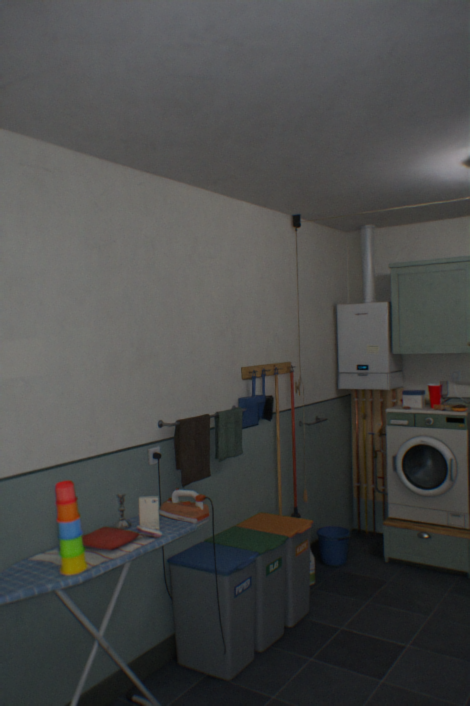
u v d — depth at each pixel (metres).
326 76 2.062
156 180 3.249
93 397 2.870
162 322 3.282
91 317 2.862
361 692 2.945
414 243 4.974
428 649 3.320
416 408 4.560
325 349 4.948
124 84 2.074
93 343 2.872
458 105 2.369
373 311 4.840
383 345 4.807
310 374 4.724
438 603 3.875
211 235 3.657
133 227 3.101
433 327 4.581
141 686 2.722
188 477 3.316
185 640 3.205
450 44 1.858
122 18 1.647
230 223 3.826
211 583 3.080
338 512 5.137
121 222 3.030
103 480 2.919
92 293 2.868
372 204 4.170
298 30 1.742
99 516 2.897
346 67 1.996
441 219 4.825
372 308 4.844
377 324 4.826
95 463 2.878
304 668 3.171
